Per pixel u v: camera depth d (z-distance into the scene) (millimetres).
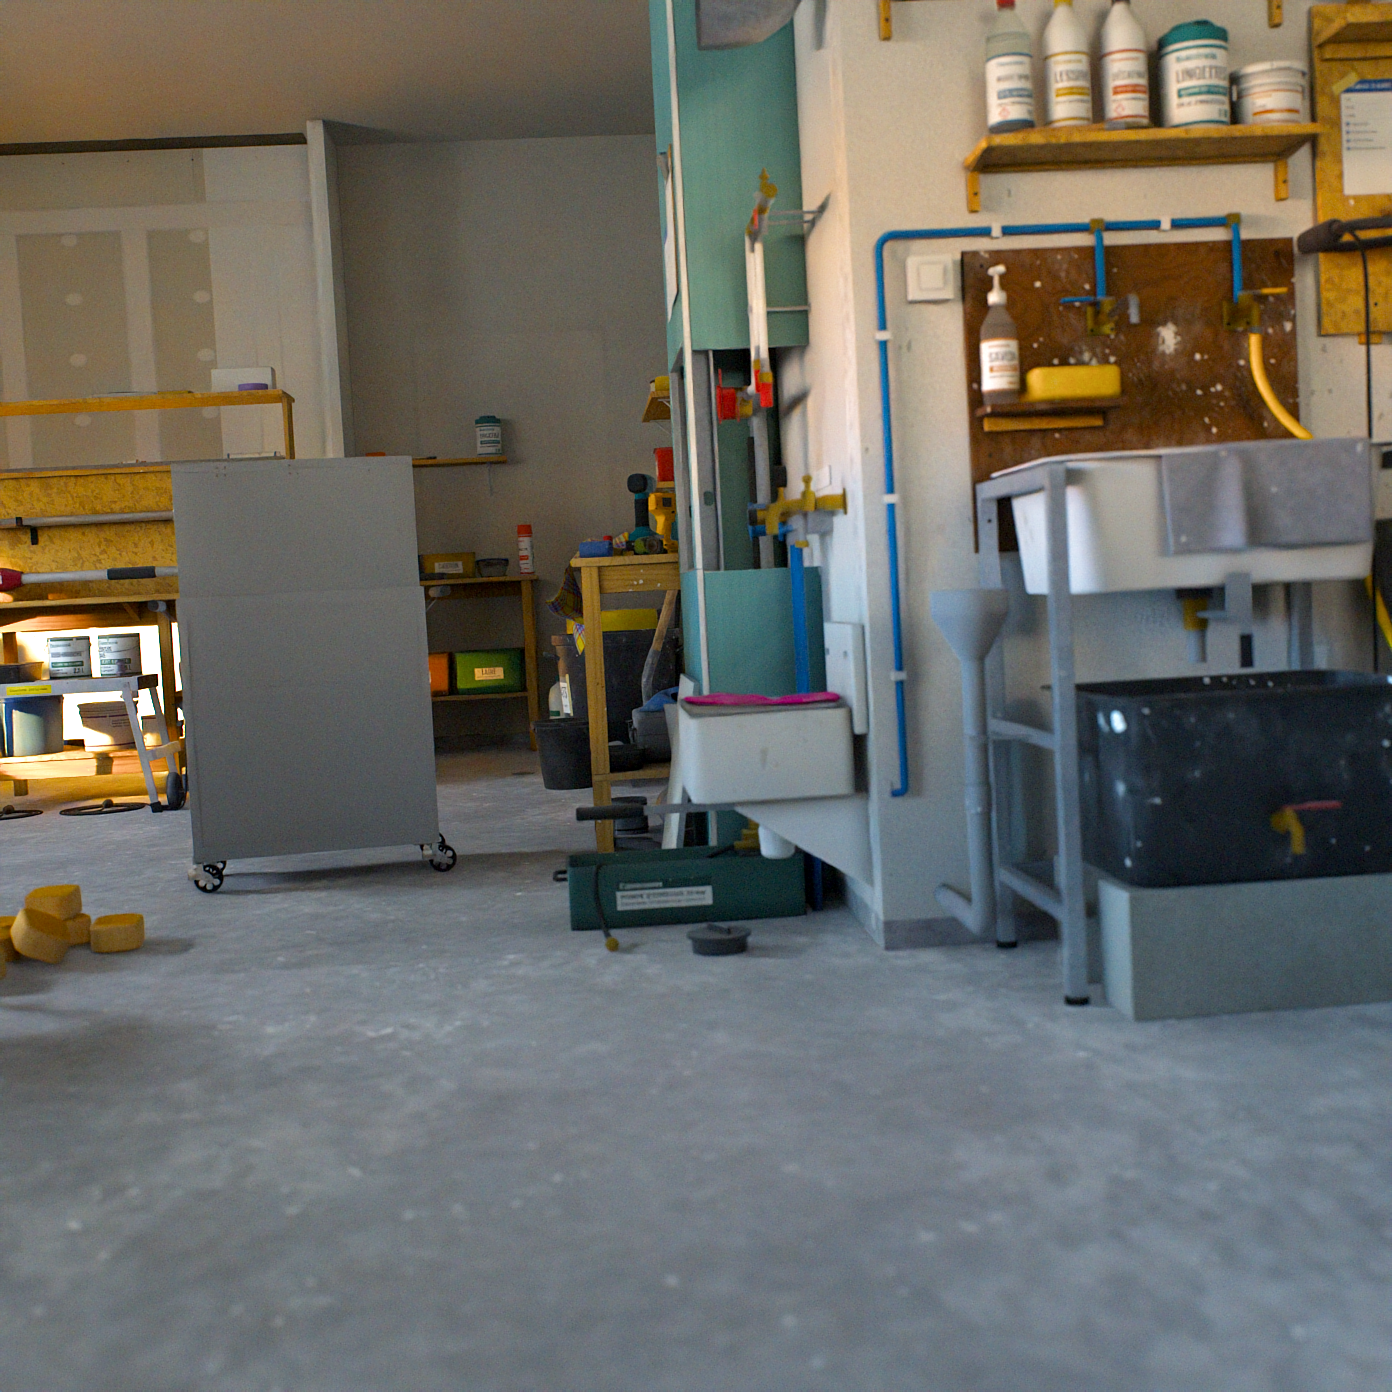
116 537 6729
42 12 6317
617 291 8459
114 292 8239
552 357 8454
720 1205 1966
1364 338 3263
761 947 3372
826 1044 2632
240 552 4393
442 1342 1640
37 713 6798
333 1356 1623
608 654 6555
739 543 4440
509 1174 2113
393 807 4509
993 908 2938
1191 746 2652
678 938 3504
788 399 4224
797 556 3682
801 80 3703
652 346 8483
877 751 3260
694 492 3801
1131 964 2661
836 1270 1762
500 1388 1538
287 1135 2320
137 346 8258
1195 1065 2416
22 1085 2648
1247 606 2789
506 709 8523
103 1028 2994
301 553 4429
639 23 6797
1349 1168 1975
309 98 7548
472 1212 1987
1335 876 2697
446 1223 1956
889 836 3269
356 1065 2659
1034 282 3217
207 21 6507
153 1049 2827
